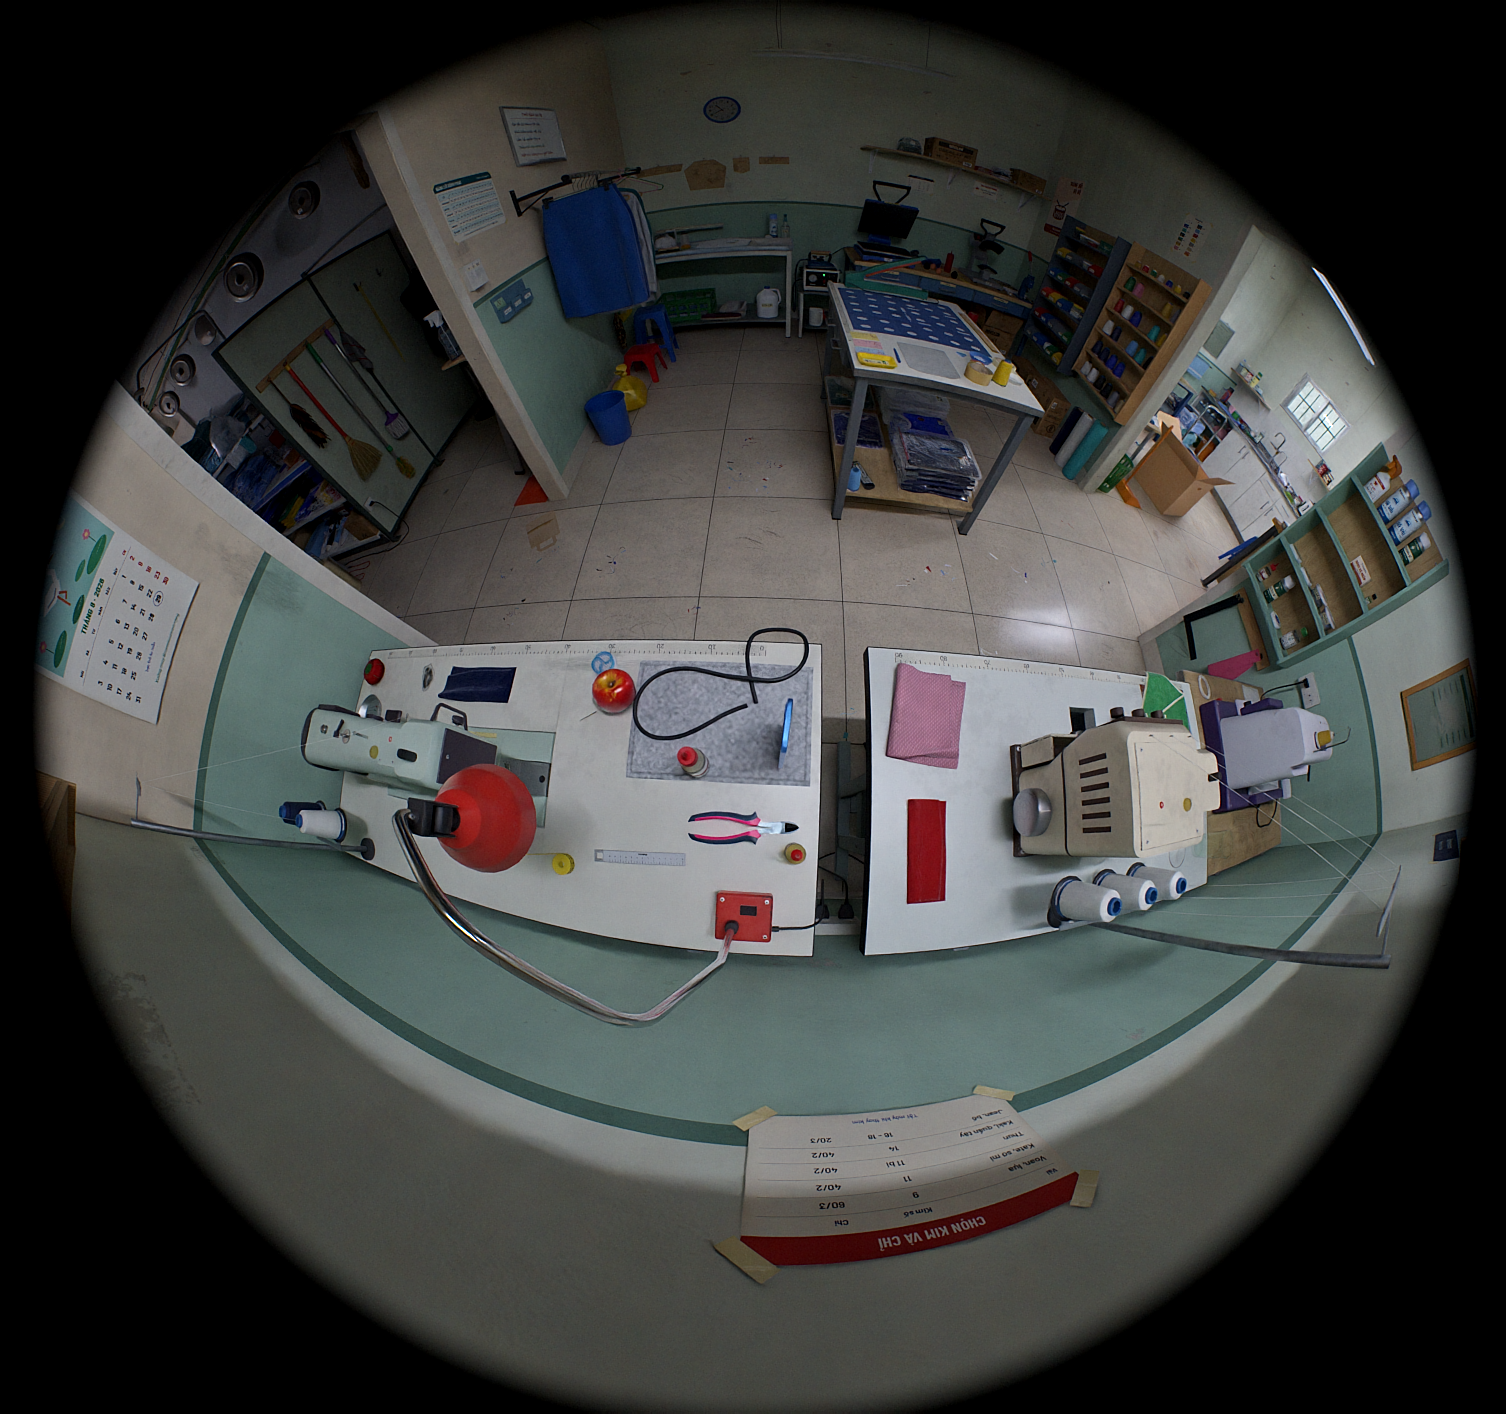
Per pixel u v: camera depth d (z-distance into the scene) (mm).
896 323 1086
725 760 672
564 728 701
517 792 364
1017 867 603
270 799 465
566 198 602
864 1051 307
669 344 2096
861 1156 155
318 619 608
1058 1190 71
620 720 701
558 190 659
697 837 627
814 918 601
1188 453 1266
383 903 477
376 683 743
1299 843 473
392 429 1492
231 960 108
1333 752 365
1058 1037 250
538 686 726
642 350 1957
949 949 615
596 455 1939
